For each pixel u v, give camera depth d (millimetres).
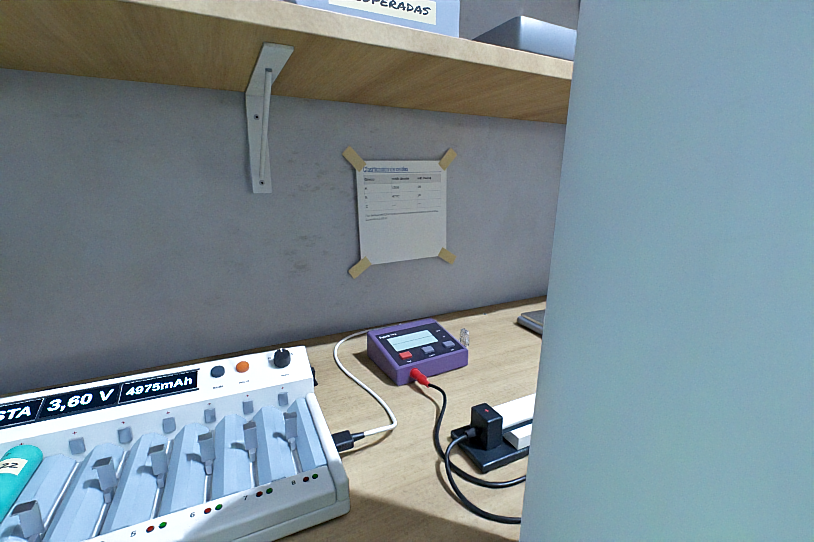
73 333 419
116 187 410
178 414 302
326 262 536
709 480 70
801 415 59
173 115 421
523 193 678
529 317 570
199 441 259
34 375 410
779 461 62
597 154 92
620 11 85
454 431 327
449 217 616
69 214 397
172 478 254
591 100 96
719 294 67
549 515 113
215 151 446
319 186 510
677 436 75
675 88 72
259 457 278
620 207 85
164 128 419
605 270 89
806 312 58
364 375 437
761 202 61
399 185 557
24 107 366
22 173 374
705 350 69
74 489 241
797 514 61
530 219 698
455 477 288
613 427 88
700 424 71
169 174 430
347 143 516
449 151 584
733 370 66
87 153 394
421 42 304
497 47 337
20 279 389
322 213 519
